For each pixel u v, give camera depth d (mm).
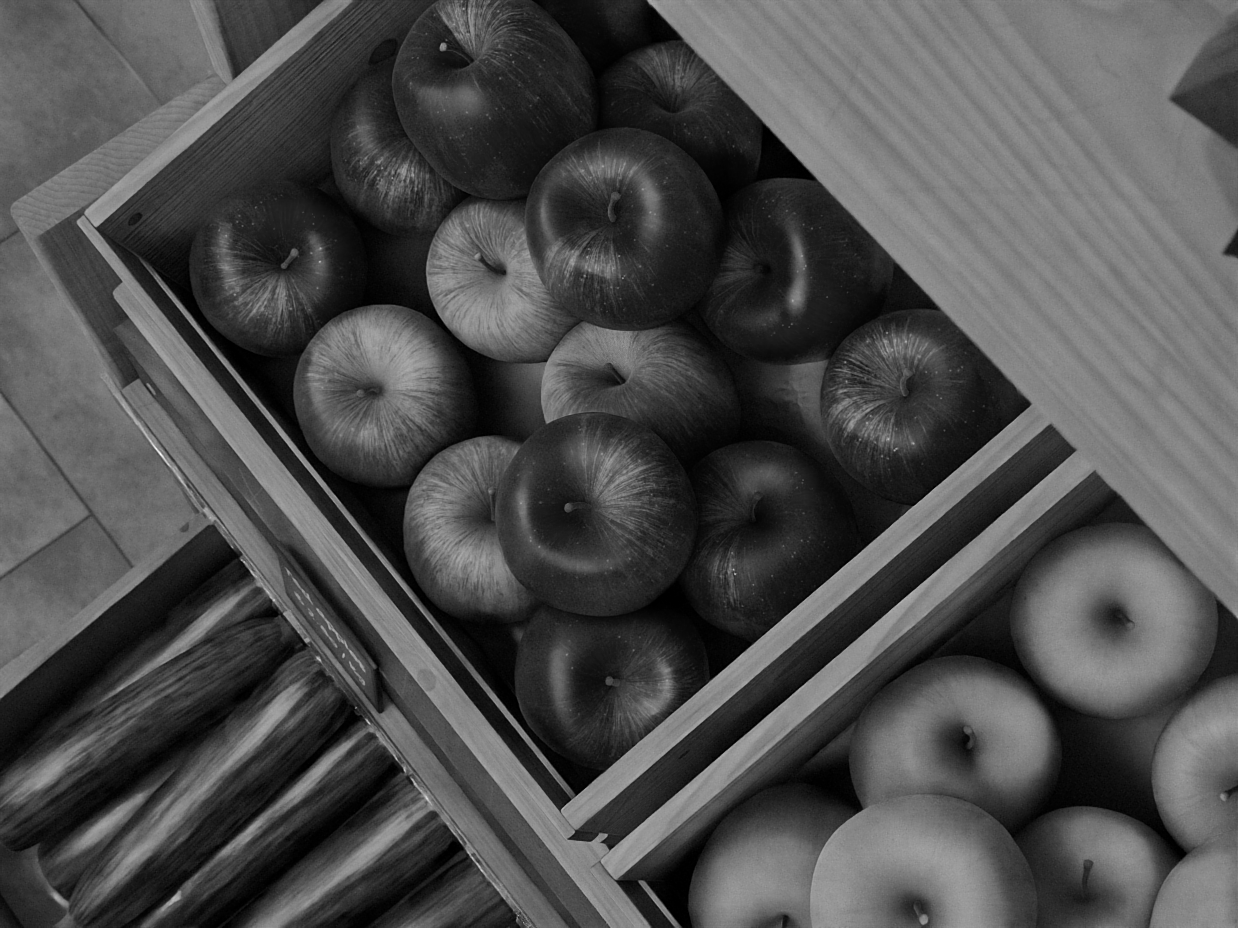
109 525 1875
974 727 733
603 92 798
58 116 2035
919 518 716
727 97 792
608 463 713
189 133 810
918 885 664
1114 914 693
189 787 1069
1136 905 693
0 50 2064
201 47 2063
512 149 762
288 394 882
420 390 800
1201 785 708
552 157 774
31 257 1977
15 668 1094
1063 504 718
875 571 716
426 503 781
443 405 803
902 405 759
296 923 1071
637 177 730
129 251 841
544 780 744
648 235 725
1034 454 739
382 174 816
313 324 824
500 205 795
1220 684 719
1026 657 742
